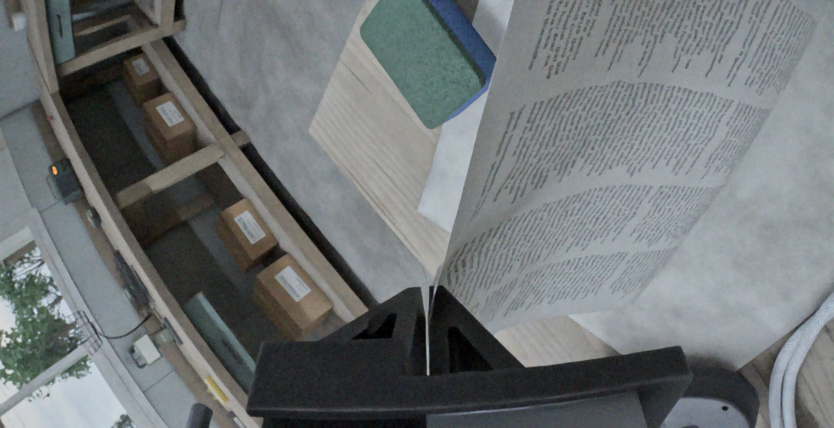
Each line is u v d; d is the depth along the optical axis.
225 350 1.789
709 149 0.175
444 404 0.077
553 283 0.222
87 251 2.173
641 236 0.213
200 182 2.725
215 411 2.124
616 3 0.102
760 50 0.142
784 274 0.232
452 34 0.279
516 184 0.130
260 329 2.482
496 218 0.138
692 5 0.122
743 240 0.244
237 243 2.242
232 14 1.965
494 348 0.115
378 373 0.084
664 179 0.182
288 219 2.267
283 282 2.199
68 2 1.515
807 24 0.137
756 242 0.238
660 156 0.170
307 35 1.705
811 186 0.201
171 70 2.338
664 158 0.172
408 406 0.078
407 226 0.449
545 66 0.096
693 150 0.173
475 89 0.284
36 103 2.347
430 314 0.121
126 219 2.016
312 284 2.260
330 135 0.458
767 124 0.206
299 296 2.196
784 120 0.198
